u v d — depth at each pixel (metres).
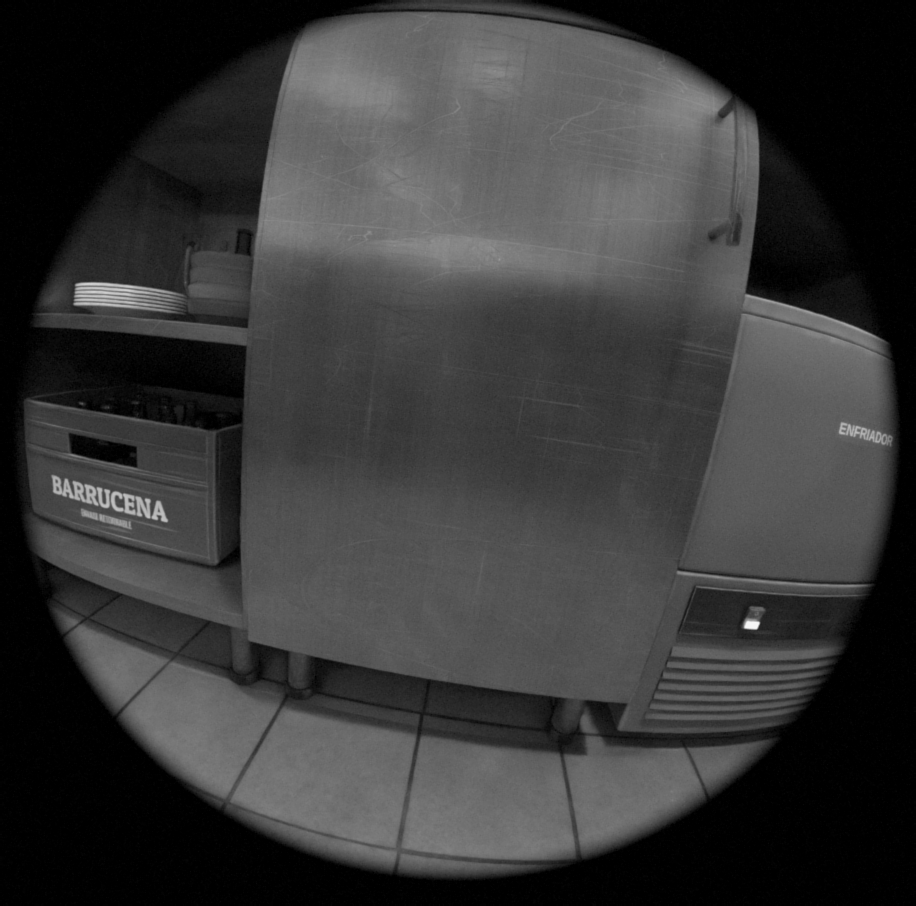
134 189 0.670
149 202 0.723
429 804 0.396
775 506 0.411
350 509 0.402
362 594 0.420
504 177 0.333
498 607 0.412
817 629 0.433
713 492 0.413
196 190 0.855
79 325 0.428
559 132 0.322
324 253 0.356
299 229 0.353
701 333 0.347
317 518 0.406
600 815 0.392
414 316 0.361
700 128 0.310
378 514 0.401
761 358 0.383
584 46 0.303
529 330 0.357
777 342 0.378
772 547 0.420
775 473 0.404
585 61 0.306
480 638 0.421
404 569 0.411
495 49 0.309
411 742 0.478
